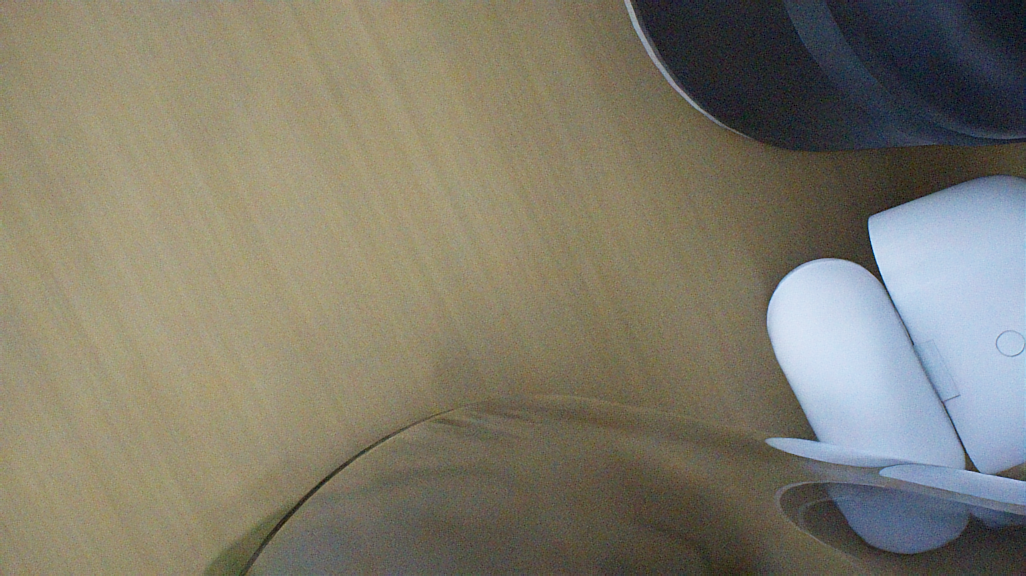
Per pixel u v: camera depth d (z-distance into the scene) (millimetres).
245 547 341
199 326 337
